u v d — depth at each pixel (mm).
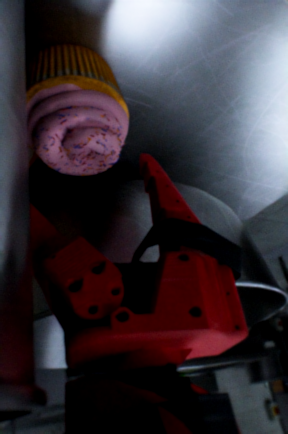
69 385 139
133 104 230
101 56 195
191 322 117
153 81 217
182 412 101
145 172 181
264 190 363
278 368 2918
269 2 185
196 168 306
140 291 128
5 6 91
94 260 123
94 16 175
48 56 180
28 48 184
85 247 127
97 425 117
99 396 123
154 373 123
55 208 242
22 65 101
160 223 142
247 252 241
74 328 119
